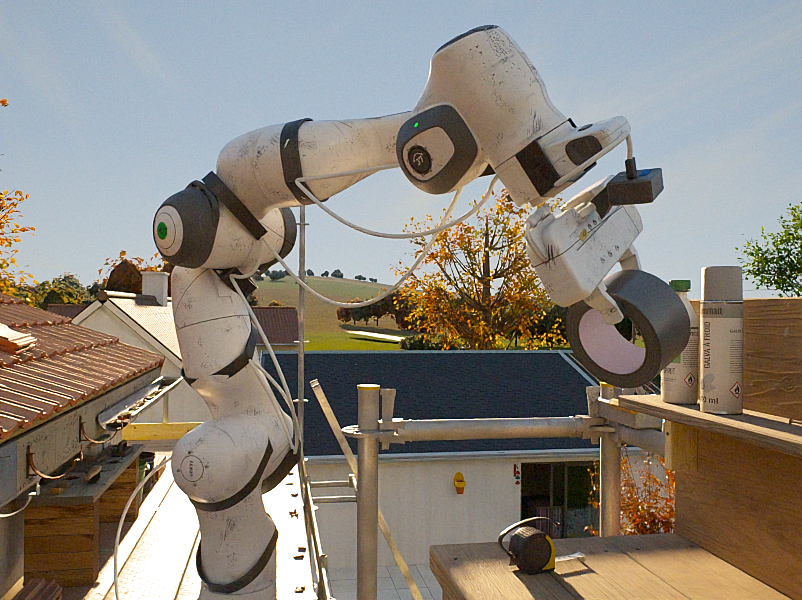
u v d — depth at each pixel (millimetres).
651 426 1547
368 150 903
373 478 1606
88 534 3146
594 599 971
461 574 1059
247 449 967
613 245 715
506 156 689
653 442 1486
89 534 3146
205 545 1007
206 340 1008
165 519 4140
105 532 3892
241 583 988
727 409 1011
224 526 982
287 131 877
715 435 1149
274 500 4568
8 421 2338
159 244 950
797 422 923
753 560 1056
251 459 971
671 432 1189
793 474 976
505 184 714
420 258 795
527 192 693
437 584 13420
